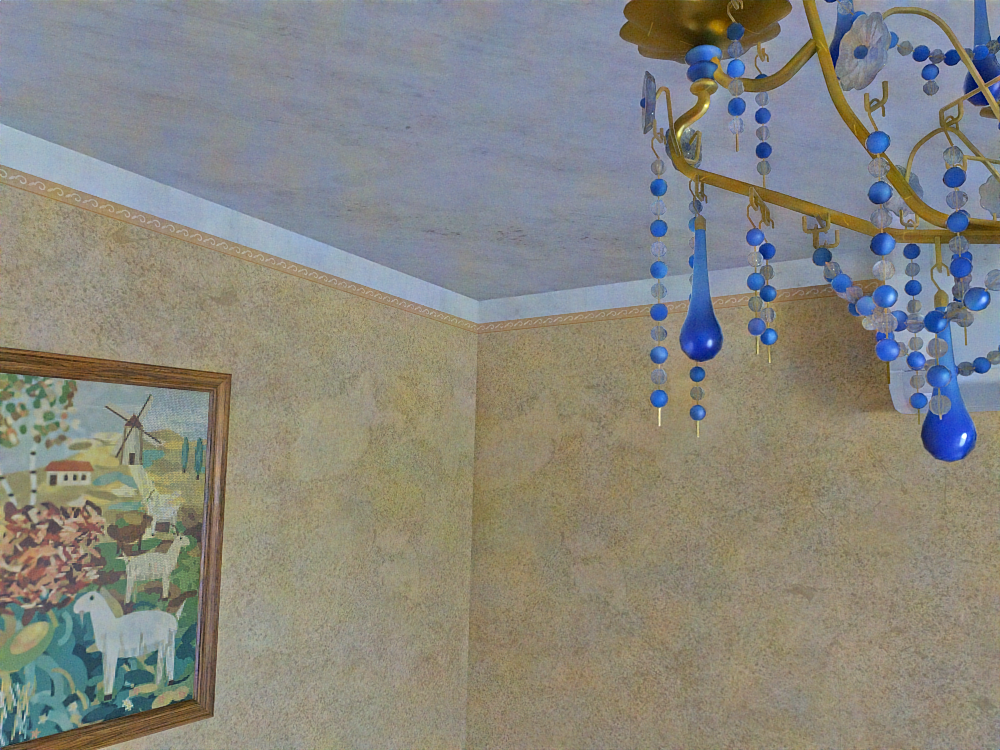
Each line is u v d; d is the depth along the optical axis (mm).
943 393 395
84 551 1607
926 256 2005
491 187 1786
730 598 2203
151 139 1592
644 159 1623
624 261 2290
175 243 1834
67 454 1587
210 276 1904
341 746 2146
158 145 1619
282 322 2072
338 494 2193
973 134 1479
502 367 2689
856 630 2031
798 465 2158
